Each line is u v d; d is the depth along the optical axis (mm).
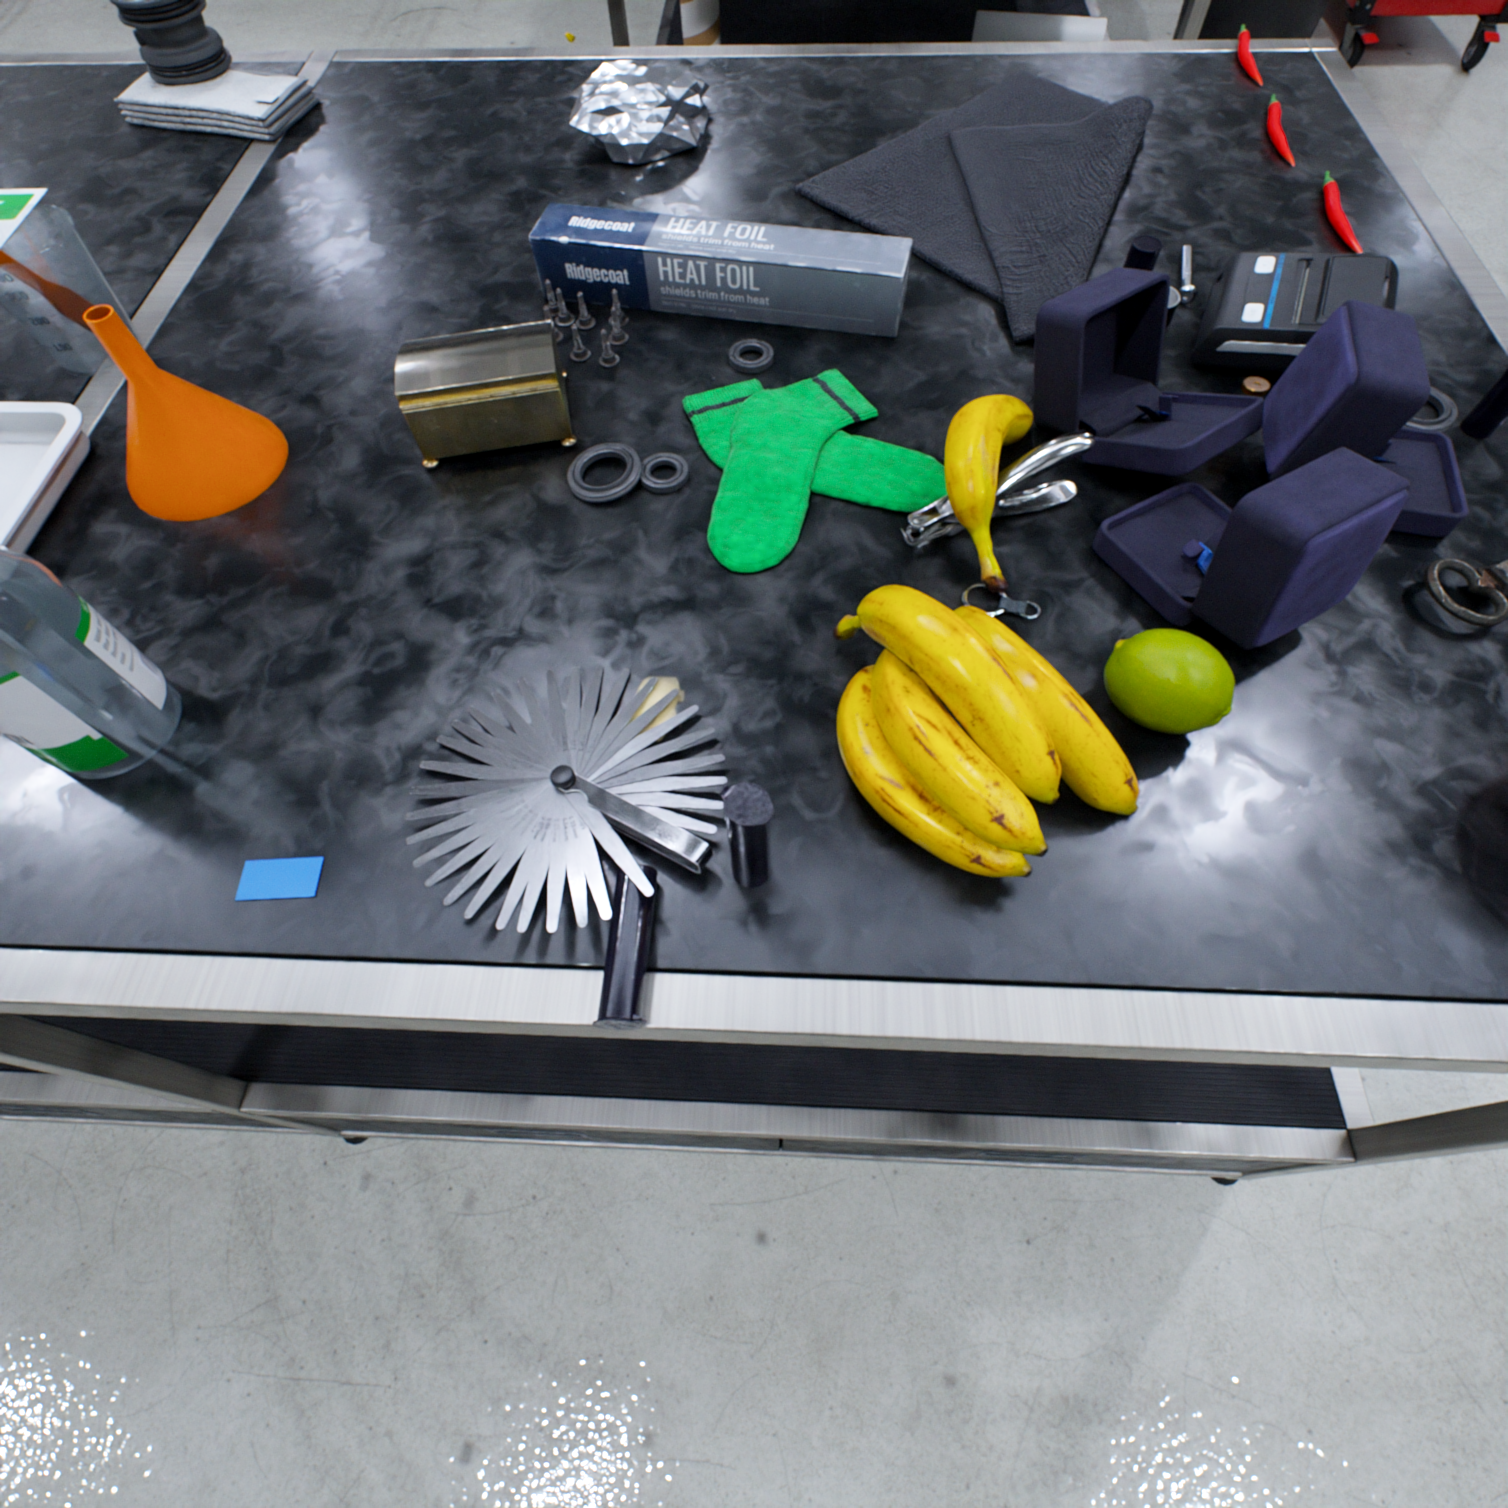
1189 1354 1024
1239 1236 1084
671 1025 435
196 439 607
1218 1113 865
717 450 642
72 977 455
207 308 763
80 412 654
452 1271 1087
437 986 448
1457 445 634
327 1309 1070
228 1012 446
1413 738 508
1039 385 626
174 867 486
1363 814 484
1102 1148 851
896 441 651
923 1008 436
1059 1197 1111
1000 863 446
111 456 666
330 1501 975
